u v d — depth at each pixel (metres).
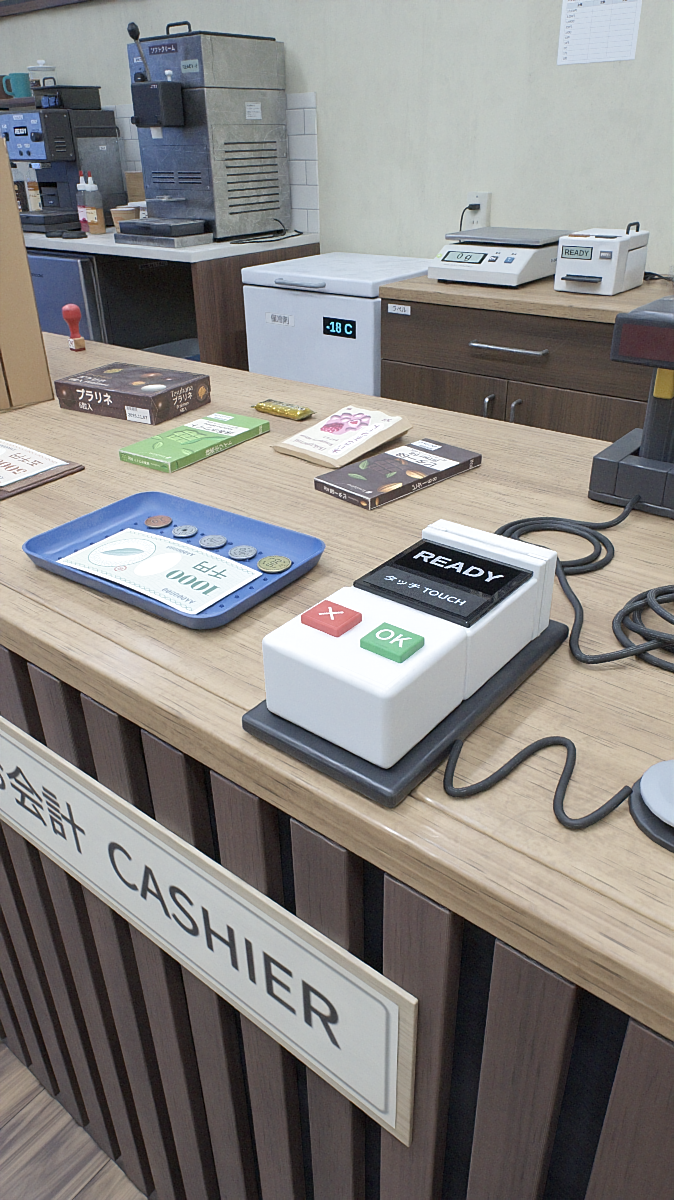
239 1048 0.662
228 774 0.469
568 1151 0.433
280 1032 0.553
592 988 0.347
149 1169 0.967
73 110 3.041
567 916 0.350
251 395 1.070
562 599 0.586
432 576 0.485
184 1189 0.917
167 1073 0.752
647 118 2.093
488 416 2.096
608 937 0.340
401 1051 0.462
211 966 0.582
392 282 2.281
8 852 0.823
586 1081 0.401
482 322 2.004
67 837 0.663
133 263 2.980
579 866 0.373
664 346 0.624
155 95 2.451
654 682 0.496
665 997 0.323
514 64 2.243
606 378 1.865
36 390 1.054
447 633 0.430
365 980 0.457
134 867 0.600
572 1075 0.406
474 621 0.443
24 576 0.636
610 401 1.880
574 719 0.466
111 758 0.562
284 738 0.437
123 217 2.782
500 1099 0.426
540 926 0.353
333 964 0.471
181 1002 0.689
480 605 0.454
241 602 0.559
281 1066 0.586
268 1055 0.591
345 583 0.614
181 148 2.585
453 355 2.091
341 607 0.445
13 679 0.617
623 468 0.708
